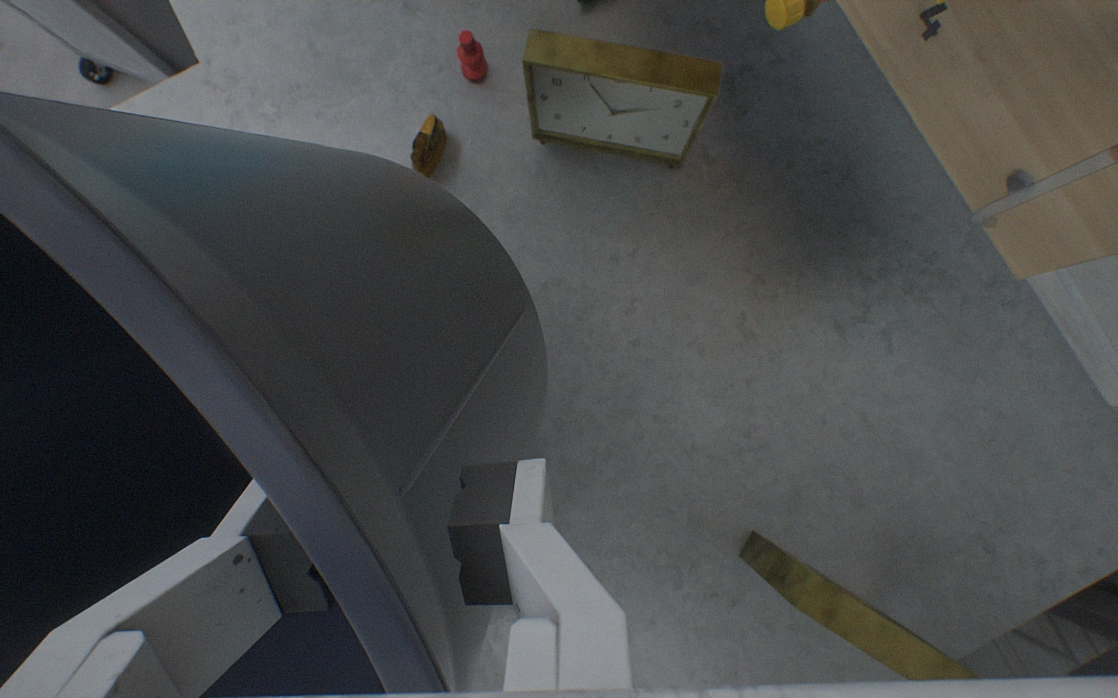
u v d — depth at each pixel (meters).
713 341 0.562
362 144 0.593
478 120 0.592
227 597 0.087
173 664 0.082
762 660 0.530
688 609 0.536
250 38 0.608
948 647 0.527
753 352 0.560
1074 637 0.775
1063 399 0.547
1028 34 0.312
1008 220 0.382
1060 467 0.541
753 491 0.546
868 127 0.580
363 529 0.077
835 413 0.552
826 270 0.566
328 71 0.602
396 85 0.598
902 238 0.568
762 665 0.529
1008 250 0.393
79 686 0.067
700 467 0.549
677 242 0.573
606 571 0.542
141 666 0.071
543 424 0.558
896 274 0.564
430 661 0.081
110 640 0.072
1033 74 0.320
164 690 0.074
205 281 0.097
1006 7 0.316
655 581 0.540
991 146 0.366
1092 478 0.539
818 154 0.579
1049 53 0.307
